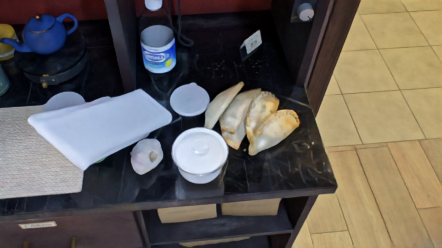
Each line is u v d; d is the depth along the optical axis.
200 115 0.810
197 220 0.996
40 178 0.737
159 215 0.940
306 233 1.546
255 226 0.987
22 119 0.822
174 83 0.892
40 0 0.967
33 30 0.821
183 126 0.818
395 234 1.546
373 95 1.989
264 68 0.923
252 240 1.245
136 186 0.732
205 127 0.770
